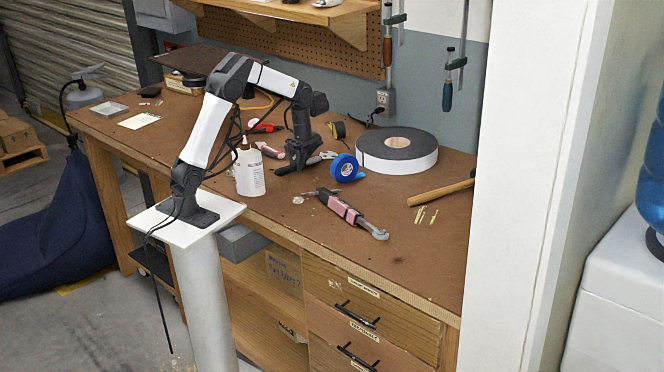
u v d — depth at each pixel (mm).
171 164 1858
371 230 1443
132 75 3208
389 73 1951
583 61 762
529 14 779
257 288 1889
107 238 2630
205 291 1622
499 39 824
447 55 1785
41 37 3884
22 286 2548
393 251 1390
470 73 1754
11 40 4342
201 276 1593
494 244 982
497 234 968
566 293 1159
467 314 1096
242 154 1586
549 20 763
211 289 1631
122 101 2397
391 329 1377
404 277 1301
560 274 1072
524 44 801
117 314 2497
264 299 1845
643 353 1150
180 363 2230
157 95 2440
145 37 2946
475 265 1031
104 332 2401
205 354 1743
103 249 2623
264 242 2078
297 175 1755
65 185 2572
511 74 833
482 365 1125
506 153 892
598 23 746
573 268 1136
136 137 2061
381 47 1925
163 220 1493
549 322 1128
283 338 2122
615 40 870
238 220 1754
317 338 1639
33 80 4365
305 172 1770
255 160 1592
